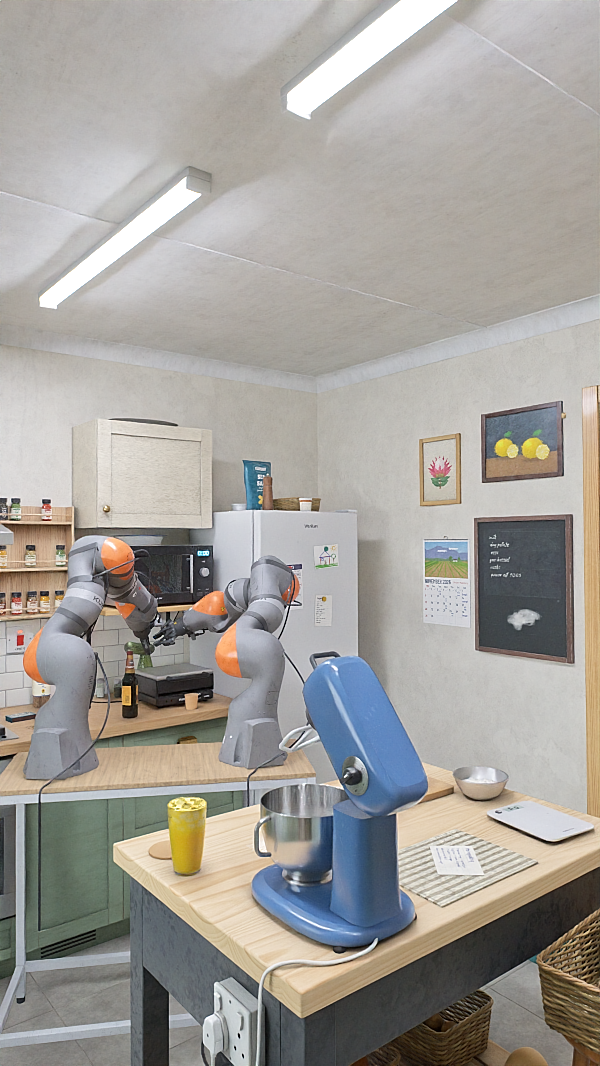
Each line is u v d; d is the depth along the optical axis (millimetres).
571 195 2049
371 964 1273
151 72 1504
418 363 3719
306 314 3105
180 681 3255
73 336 3398
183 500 3461
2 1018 2295
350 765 1323
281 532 3358
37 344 3356
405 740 1349
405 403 3798
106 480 3219
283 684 3350
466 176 1939
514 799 2053
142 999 1705
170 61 1470
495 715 3335
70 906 2833
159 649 3708
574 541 3025
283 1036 1265
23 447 3316
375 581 3969
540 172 1920
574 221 2216
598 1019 1417
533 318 3139
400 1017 1369
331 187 1995
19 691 3281
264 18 1351
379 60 1470
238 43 1418
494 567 3324
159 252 2434
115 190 2005
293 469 4260
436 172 1917
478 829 1841
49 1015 2515
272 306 2997
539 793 3150
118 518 3251
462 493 3495
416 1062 1946
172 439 3431
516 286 2778
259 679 2478
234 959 1335
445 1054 1889
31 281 2696
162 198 1997
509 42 1420
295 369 4089
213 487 3926
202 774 2357
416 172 1917
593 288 2805
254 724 2412
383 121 1684
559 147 1799
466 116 1666
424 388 3694
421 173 1922
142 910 1709
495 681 3336
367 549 4021
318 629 3482
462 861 1644
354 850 1328
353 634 3618
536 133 1737
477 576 3390
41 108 1626
